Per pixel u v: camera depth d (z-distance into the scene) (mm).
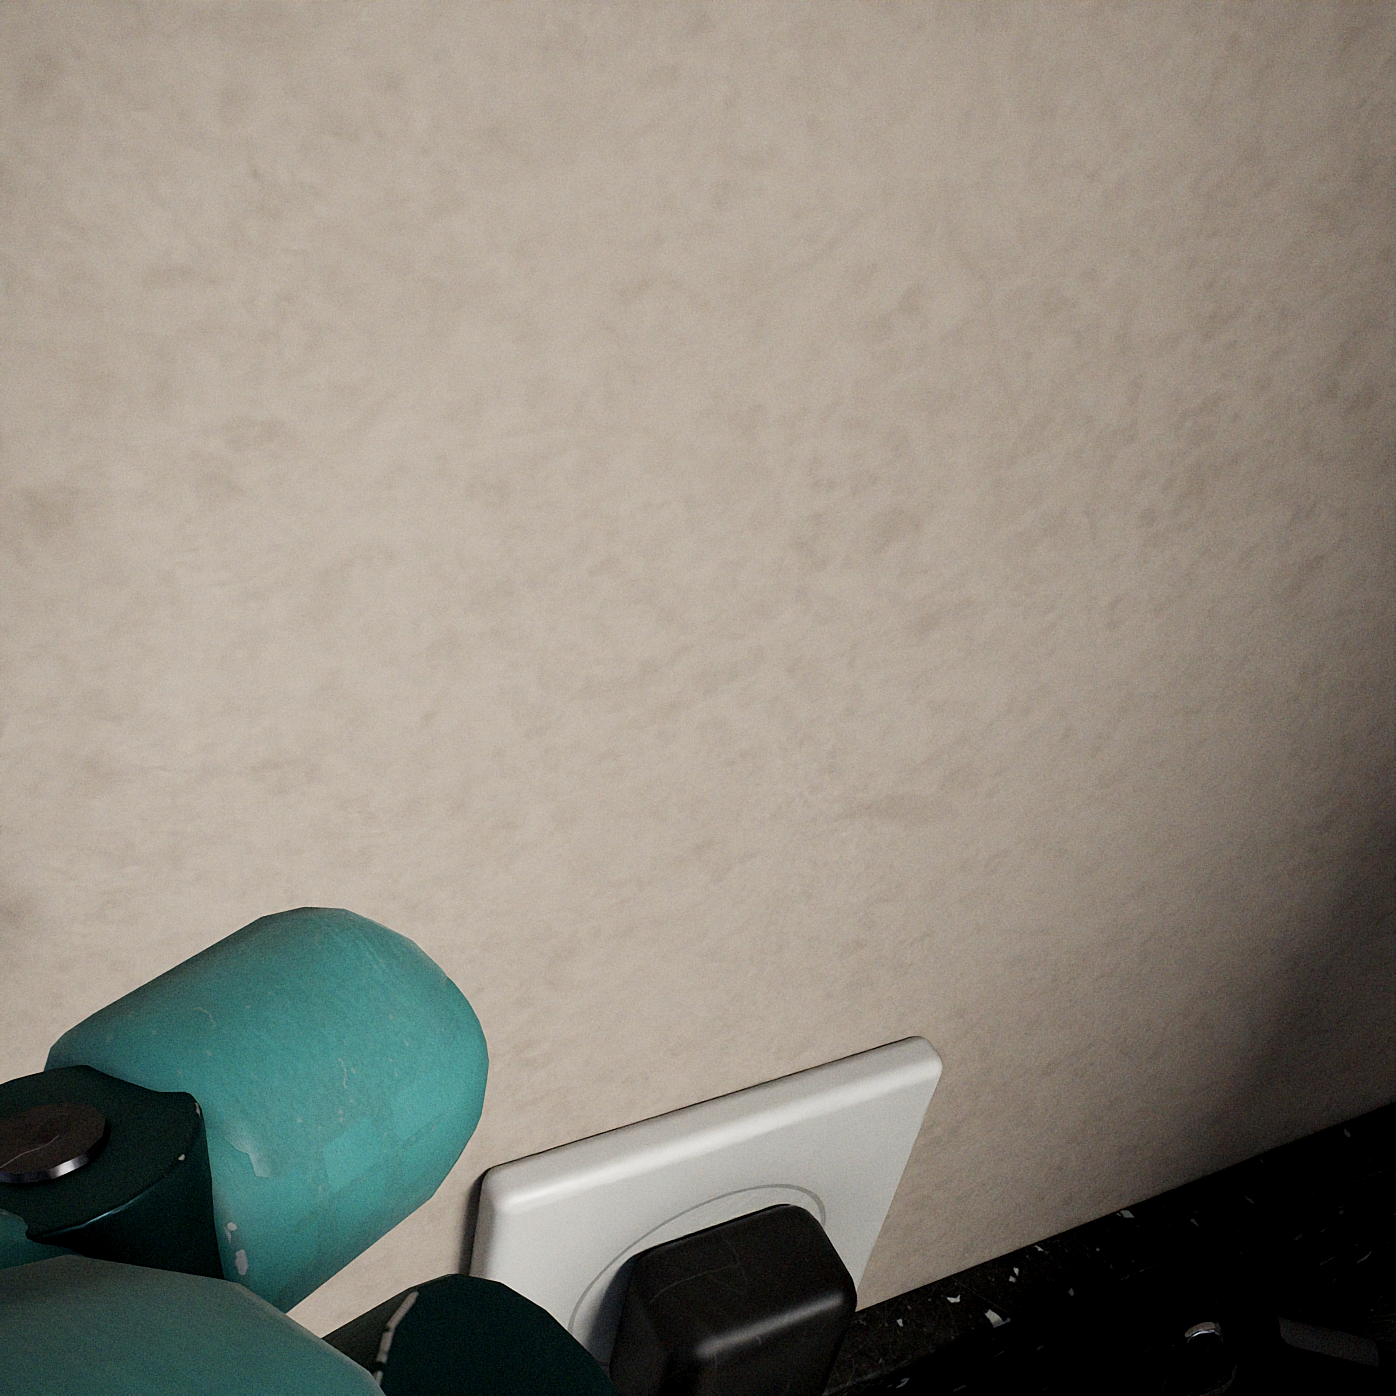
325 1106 109
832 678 253
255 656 205
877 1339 389
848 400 220
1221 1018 382
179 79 159
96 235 165
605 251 191
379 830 231
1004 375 230
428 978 118
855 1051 322
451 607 213
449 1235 301
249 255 173
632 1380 318
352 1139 110
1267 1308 474
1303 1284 475
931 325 219
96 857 213
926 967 314
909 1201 371
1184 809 319
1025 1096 364
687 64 181
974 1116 359
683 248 195
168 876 220
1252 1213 429
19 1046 227
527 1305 56
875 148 198
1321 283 246
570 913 260
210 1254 102
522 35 171
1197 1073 395
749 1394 312
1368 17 218
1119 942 340
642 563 222
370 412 191
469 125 175
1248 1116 424
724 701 245
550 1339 56
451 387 193
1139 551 266
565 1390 55
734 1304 305
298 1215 107
